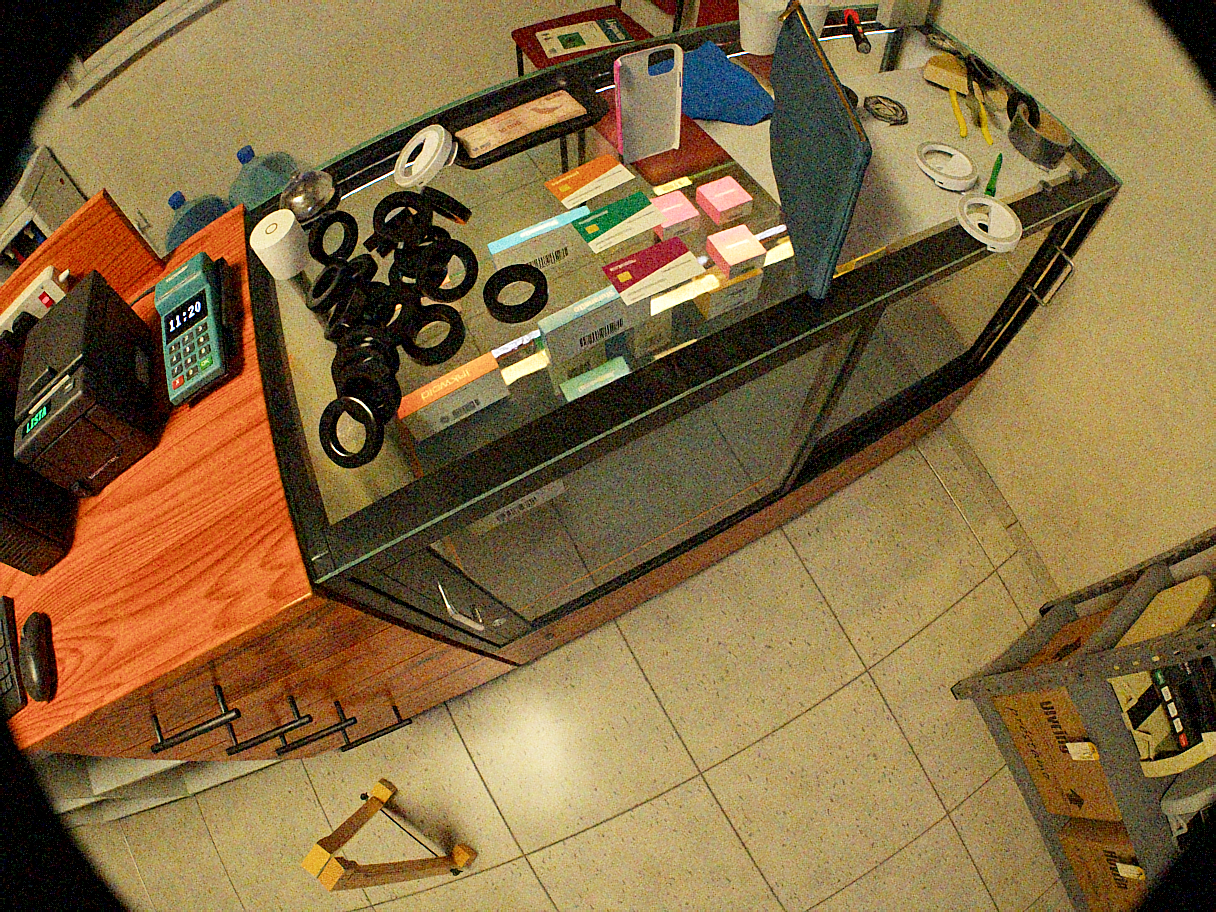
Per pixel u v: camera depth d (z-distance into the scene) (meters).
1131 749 0.722
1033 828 1.071
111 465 0.485
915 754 1.199
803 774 1.203
